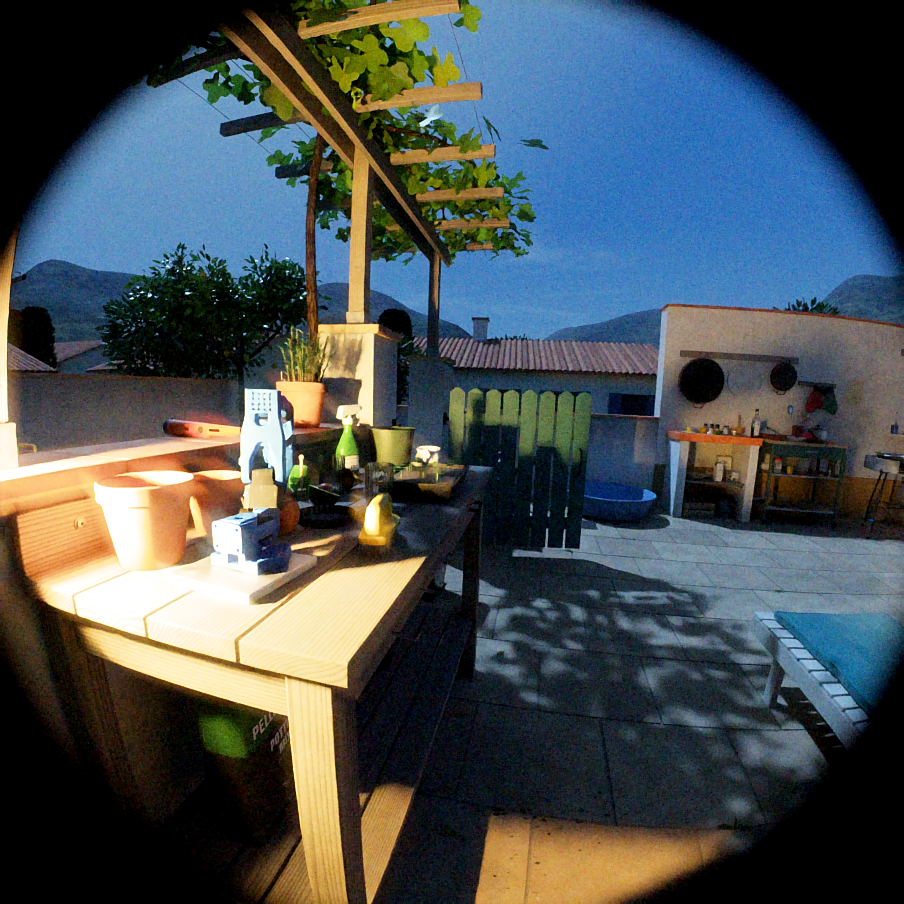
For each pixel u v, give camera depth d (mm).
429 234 2608
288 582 583
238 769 676
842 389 4191
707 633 2055
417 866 922
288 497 792
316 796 469
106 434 3798
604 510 4023
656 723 1441
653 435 4679
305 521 821
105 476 652
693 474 4429
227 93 1282
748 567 2944
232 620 473
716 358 4426
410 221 2540
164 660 513
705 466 4605
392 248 3187
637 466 4755
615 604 2382
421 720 1115
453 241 2978
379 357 1781
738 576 2782
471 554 1631
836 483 4321
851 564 2951
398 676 1301
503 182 2510
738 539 3595
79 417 3506
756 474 4499
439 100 1430
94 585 521
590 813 1082
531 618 2206
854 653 1222
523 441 2987
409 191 2149
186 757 850
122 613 468
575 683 1680
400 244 3126
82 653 561
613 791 1155
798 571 2849
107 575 553
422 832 1021
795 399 4316
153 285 4041
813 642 1326
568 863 931
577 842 992
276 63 1148
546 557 3083
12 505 513
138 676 738
